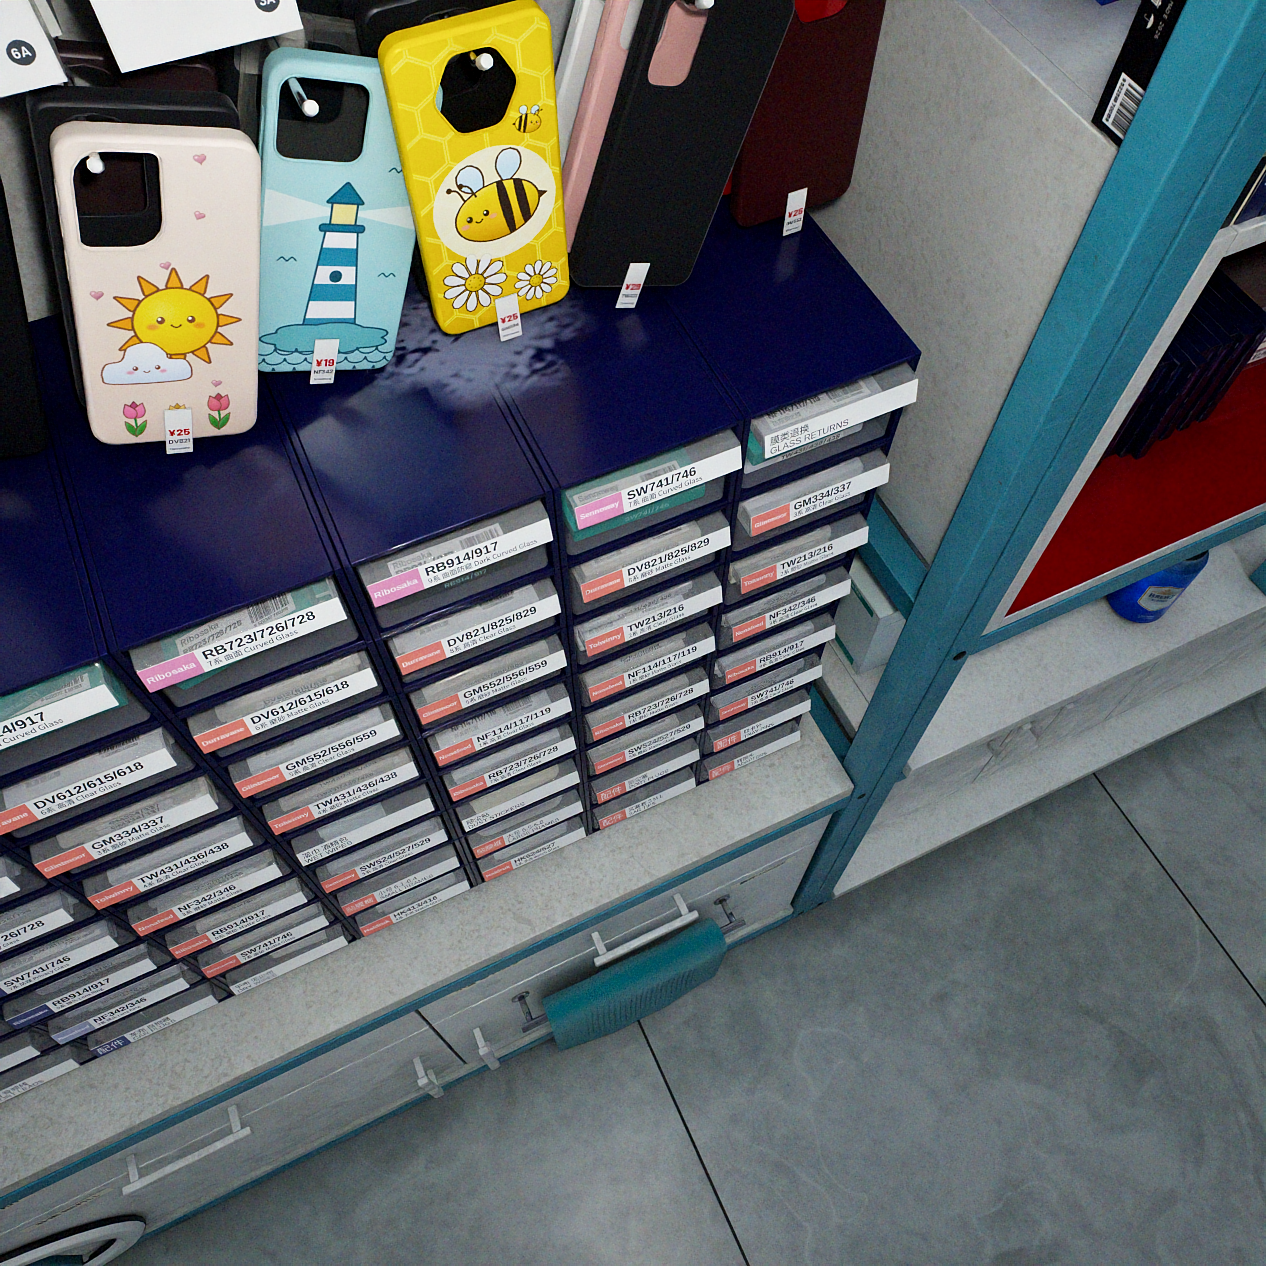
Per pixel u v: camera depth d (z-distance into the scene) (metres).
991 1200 1.375
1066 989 1.504
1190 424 0.959
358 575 0.626
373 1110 1.350
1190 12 0.423
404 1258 1.339
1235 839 1.615
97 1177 1.028
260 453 0.578
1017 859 1.596
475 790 0.807
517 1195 1.373
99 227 0.485
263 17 0.410
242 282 0.506
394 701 0.674
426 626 0.652
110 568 0.540
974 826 1.548
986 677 1.144
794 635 0.890
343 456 0.577
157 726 0.583
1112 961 1.524
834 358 0.615
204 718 0.656
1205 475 0.930
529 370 0.609
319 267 0.536
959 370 0.758
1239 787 1.656
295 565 0.542
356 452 0.579
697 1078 1.443
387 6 0.470
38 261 0.676
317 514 0.558
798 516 0.681
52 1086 0.939
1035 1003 1.494
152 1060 0.950
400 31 0.457
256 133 0.532
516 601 0.662
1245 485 0.925
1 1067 0.836
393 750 0.727
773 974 1.511
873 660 1.128
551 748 0.813
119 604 0.530
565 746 0.819
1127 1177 1.389
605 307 0.634
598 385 0.604
